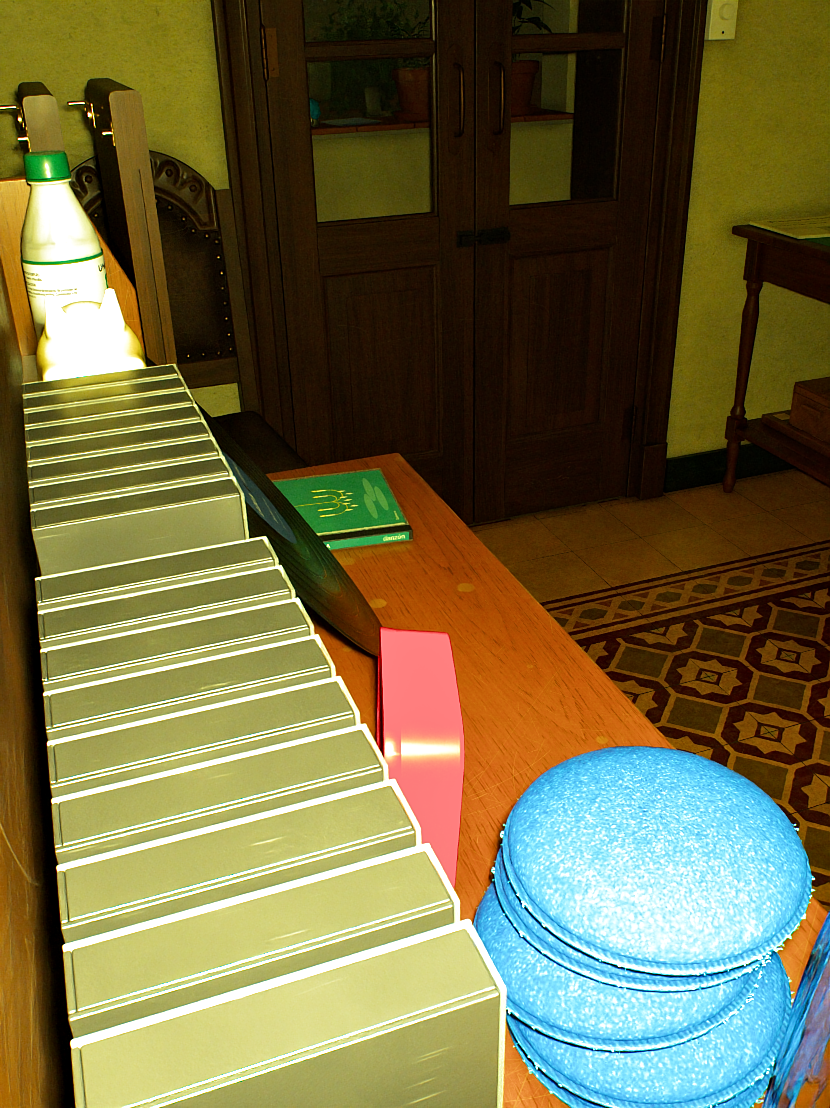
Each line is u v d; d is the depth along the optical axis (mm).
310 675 252
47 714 239
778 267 2462
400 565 850
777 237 2390
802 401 2614
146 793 214
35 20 1855
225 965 175
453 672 516
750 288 2560
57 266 782
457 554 864
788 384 2843
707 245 2556
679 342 2656
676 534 2620
